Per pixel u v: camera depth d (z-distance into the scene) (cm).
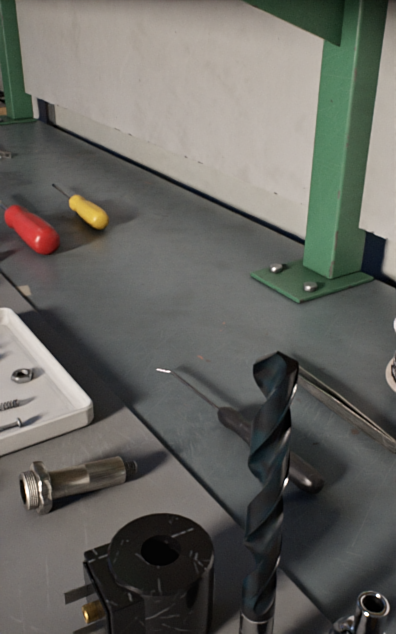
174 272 62.1
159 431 40.7
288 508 35.0
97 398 43.4
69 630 28.1
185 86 76.5
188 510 34.5
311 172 58.3
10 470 37.1
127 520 33.8
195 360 48.2
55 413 41.2
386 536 33.3
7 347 48.3
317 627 28.4
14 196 82.3
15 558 31.5
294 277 60.4
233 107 69.9
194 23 72.0
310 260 61.4
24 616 28.7
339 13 50.5
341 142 54.4
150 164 99.8
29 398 42.6
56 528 33.3
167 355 48.7
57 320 53.4
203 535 27.7
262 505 21.1
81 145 106.5
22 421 40.4
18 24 115.3
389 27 50.9
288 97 62.4
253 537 22.4
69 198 78.2
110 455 38.3
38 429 38.5
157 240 69.4
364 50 51.1
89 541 32.5
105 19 88.5
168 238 70.0
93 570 26.4
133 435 40.0
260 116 66.6
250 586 23.1
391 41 51.1
